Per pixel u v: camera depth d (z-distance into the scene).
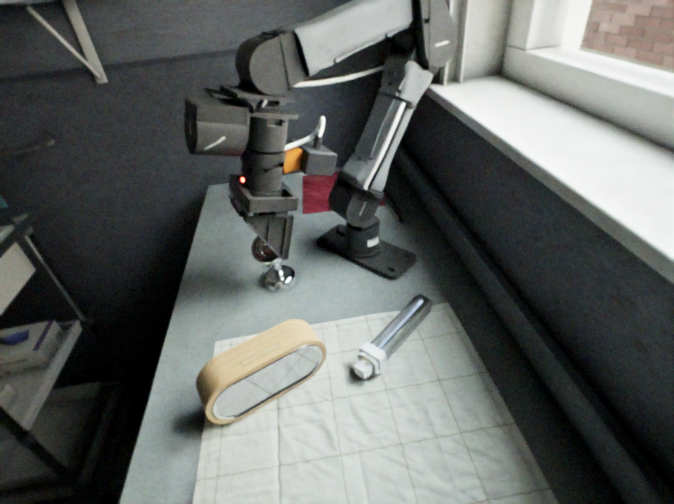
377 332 0.566
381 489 0.398
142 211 1.098
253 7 0.854
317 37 0.463
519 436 0.428
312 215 0.852
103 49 0.861
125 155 1.001
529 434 0.430
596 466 0.398
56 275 1.094
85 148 0.978
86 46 0.850
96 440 1.196
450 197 0.746
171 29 0.857
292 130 1.022
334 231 0.774
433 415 0.456
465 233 0.661
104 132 0.962
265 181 0.518
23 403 0.988
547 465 0.403
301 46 0.472
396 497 0.391
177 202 1.096
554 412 0.447
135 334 1.363
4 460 1.189
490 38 0.721
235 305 0.642
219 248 0.782
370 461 0.421
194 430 0.470
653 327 0.333
